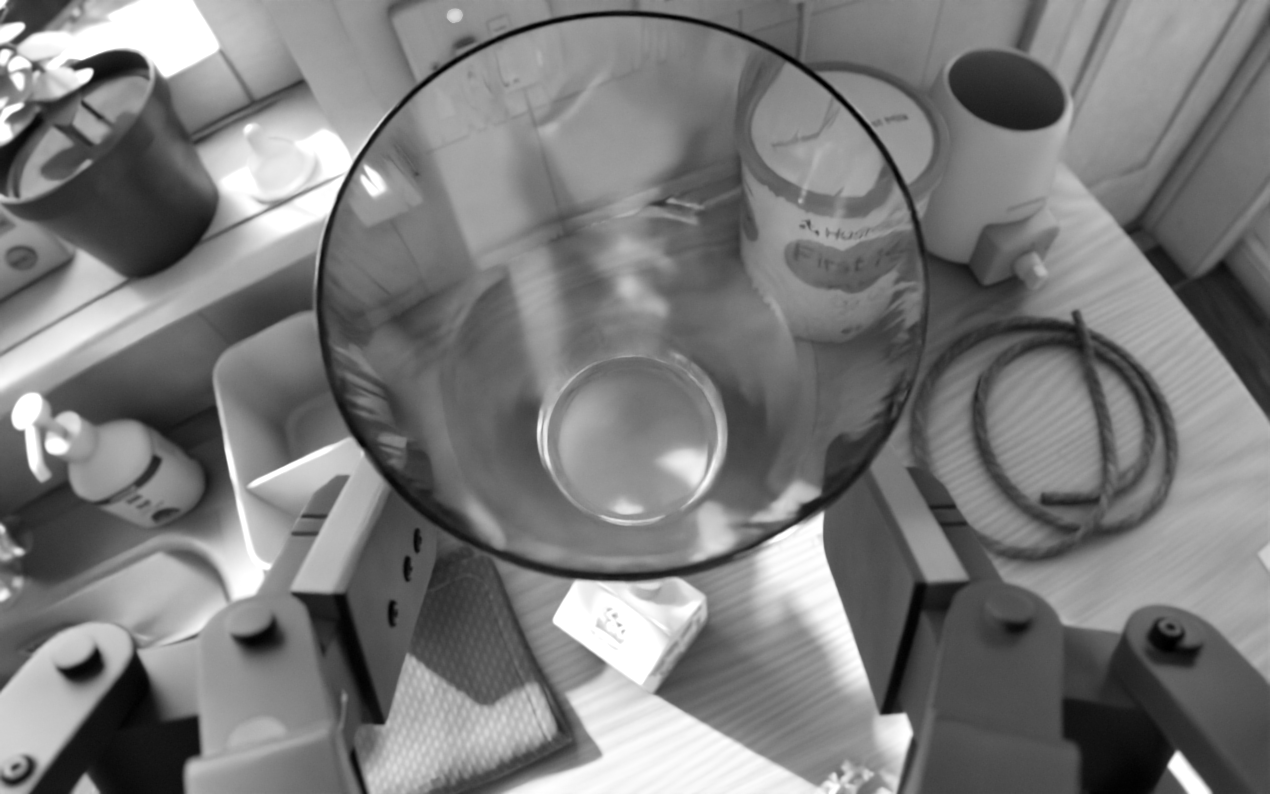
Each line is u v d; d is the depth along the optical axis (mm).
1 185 371
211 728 61
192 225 441
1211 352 545
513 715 469
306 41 375
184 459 533
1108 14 941
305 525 97
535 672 484
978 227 542
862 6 518
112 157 355
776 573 507
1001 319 569
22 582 532
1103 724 71
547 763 468
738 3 469
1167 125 1324
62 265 461
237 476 456
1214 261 1524
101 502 485
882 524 94
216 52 453
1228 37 1099
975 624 75
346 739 81
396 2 377
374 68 407
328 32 377
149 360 513
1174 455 507
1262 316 1534
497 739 461
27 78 310
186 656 75
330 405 578
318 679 67
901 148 435
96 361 448
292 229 449
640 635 404
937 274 589
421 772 452
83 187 352
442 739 466
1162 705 66
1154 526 496
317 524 98
